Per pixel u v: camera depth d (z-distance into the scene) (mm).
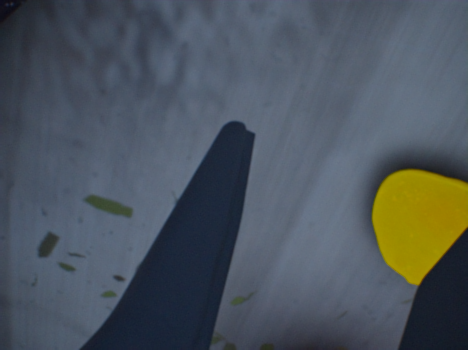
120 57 159
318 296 211
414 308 75
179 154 178
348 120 164
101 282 219
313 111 164
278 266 203
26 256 215
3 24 155
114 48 157
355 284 205
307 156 173
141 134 175
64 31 155
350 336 223
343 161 173
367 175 175
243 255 202
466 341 62
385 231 180
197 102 166
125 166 183
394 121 163
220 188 54
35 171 188
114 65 161
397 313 212
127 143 177
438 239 182
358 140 168
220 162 56
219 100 165
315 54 153
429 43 147
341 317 217
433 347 67
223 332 230
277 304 216
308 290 209
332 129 167
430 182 166
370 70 154
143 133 174
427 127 163
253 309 219
